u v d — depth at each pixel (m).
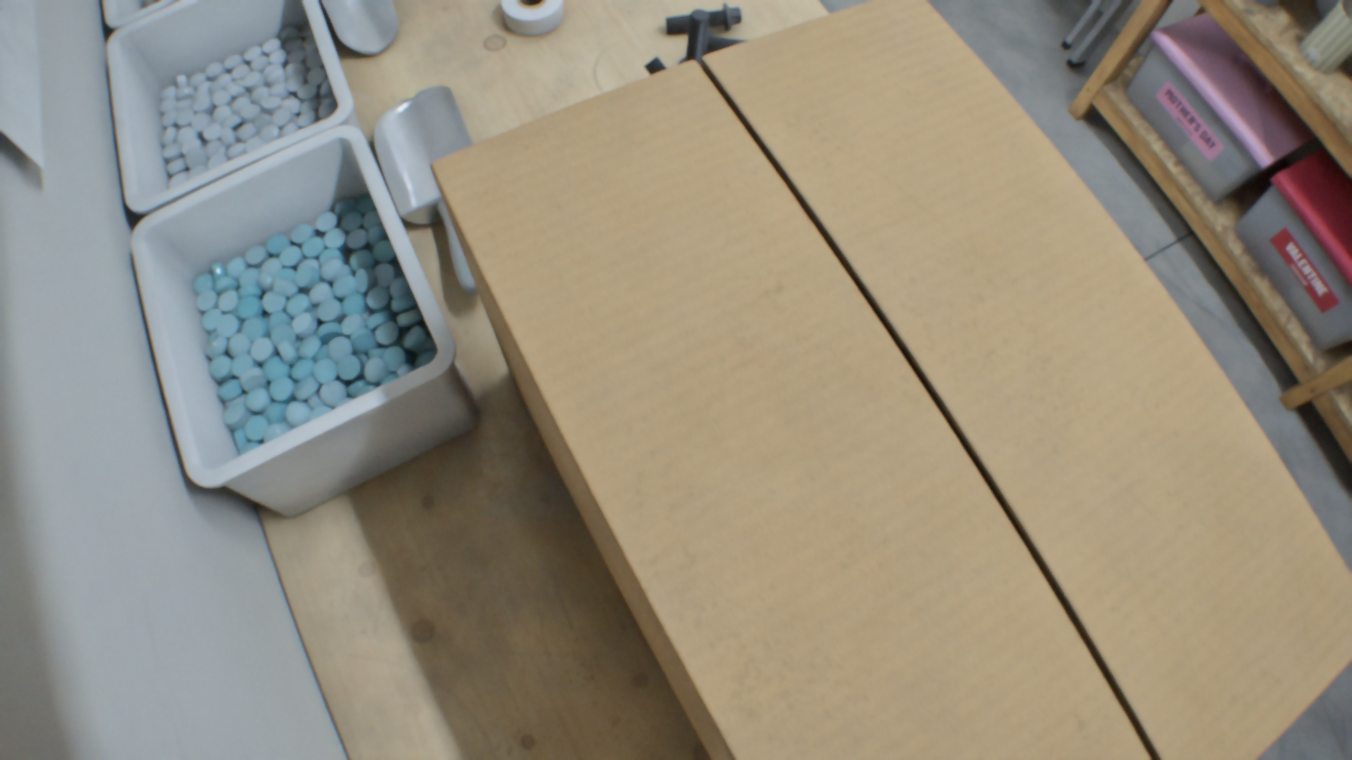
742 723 0.251
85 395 0.340
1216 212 1.590
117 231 0.456
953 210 0.335
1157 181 1.681
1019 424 0.298
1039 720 0.255
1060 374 0.307
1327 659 0.266
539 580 0.505
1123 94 1.704
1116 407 0.303
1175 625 0.270
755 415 0.293
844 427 0.293
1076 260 0.329
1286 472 0.297
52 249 0.357
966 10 1.962
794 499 0.282
